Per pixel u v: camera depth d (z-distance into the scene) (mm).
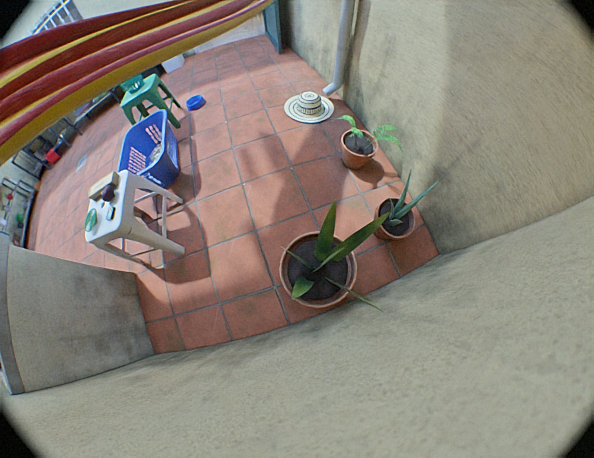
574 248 97
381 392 163
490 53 231
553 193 231
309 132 1151
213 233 954
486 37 202
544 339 63
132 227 580
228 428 151
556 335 52
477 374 101
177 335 783
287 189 1023
